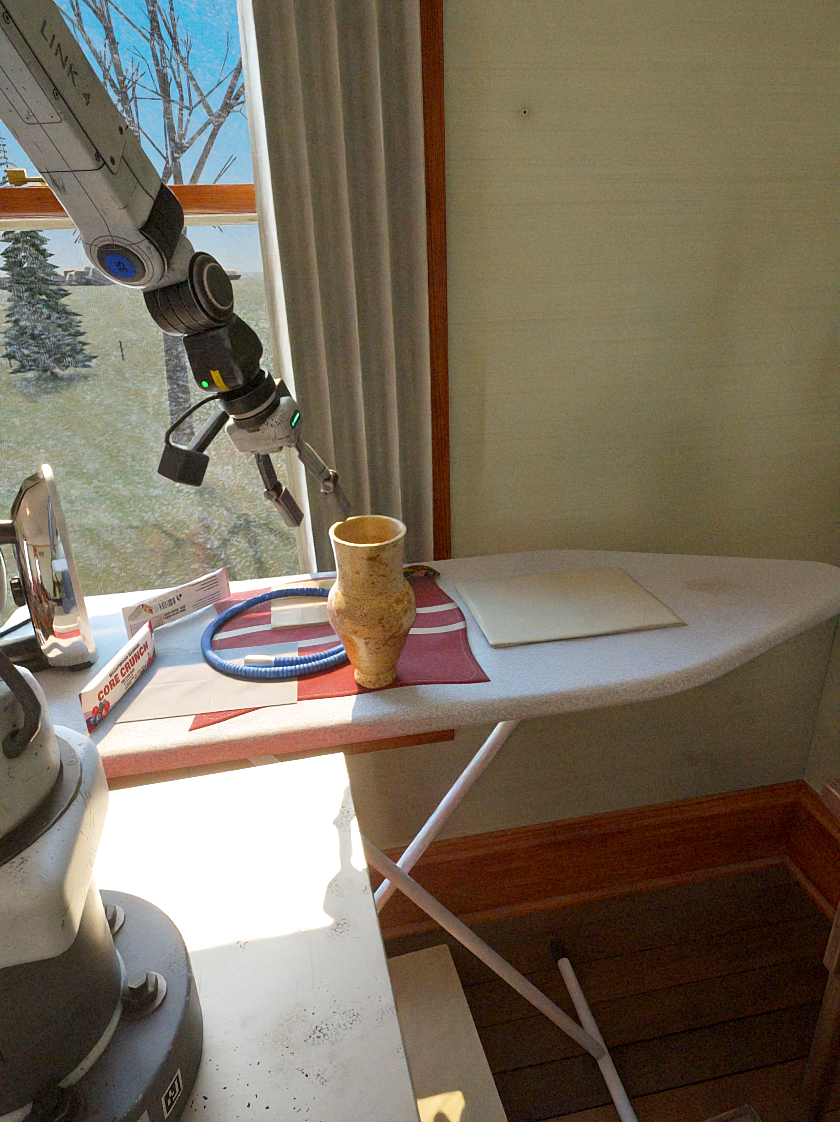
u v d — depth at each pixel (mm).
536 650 796
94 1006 341
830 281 1141
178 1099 356
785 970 1368
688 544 1277
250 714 699
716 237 1081
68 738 352
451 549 1192
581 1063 1222
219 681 755
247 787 588
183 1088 360
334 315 979
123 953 396
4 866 277
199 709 708
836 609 894
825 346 1182
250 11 812
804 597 896
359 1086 370
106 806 348
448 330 1058
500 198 1003
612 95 981
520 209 1014
